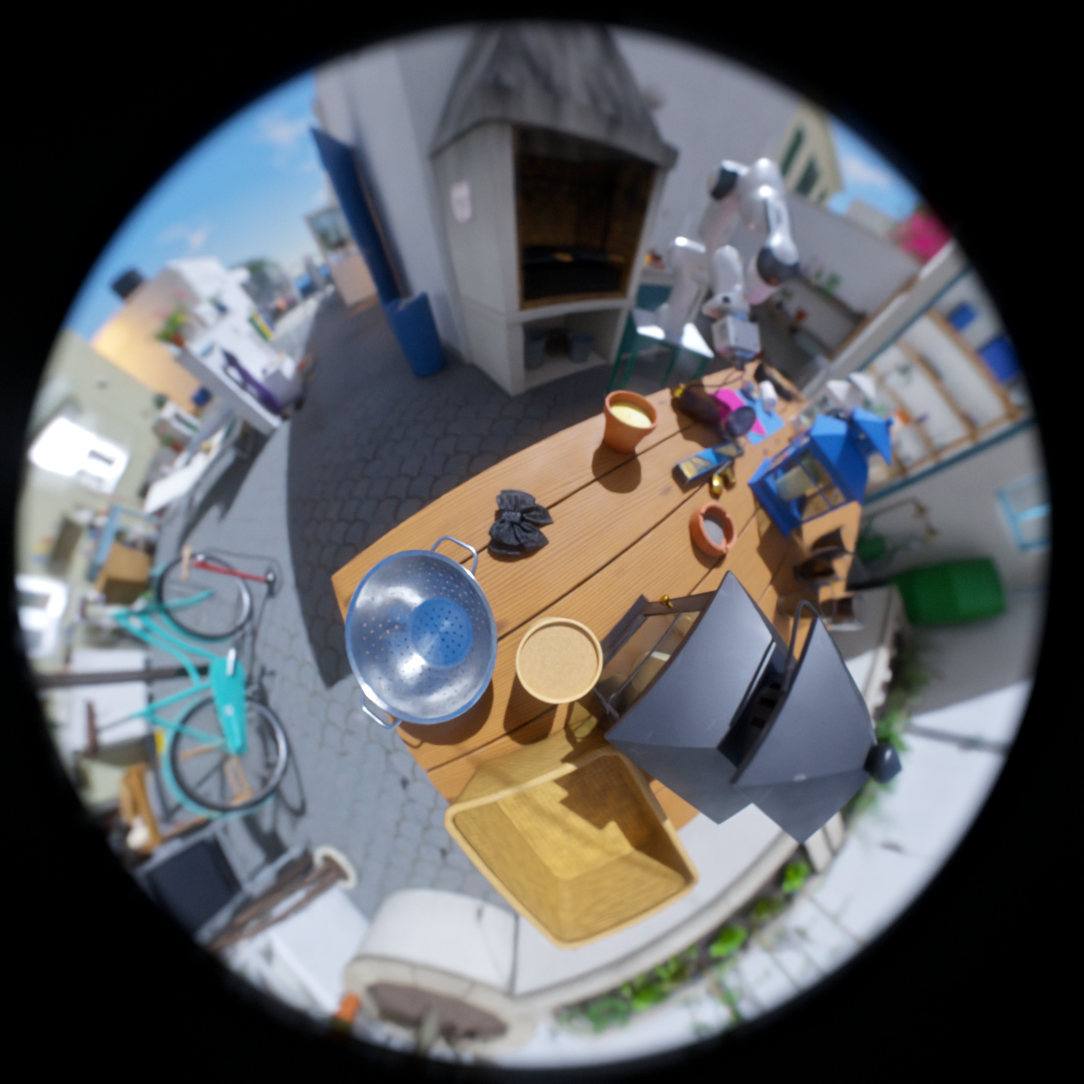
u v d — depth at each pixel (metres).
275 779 0.530
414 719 0.213
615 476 0.432
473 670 0.291
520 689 0.321
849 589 1.037
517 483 0.425
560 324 1.665
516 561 0.382
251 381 1.127
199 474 1.086
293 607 1.044
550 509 0.410
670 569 0.377
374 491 1.282
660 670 0.167
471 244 0.641
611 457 0.446
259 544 1.173
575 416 1.448
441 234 0.671
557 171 0.466
